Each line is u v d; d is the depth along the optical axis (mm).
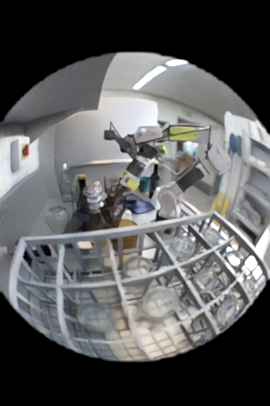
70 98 236
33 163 482
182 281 161
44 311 138
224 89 546
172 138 299
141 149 370
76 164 614
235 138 954
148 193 745
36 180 491
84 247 268
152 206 595
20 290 160
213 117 2609
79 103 308
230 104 1041
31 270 180
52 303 163
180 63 370
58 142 552
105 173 727
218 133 220
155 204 598
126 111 572
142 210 568
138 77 1232
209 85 771
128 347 105
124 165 736
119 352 86
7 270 159
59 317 85
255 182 984
